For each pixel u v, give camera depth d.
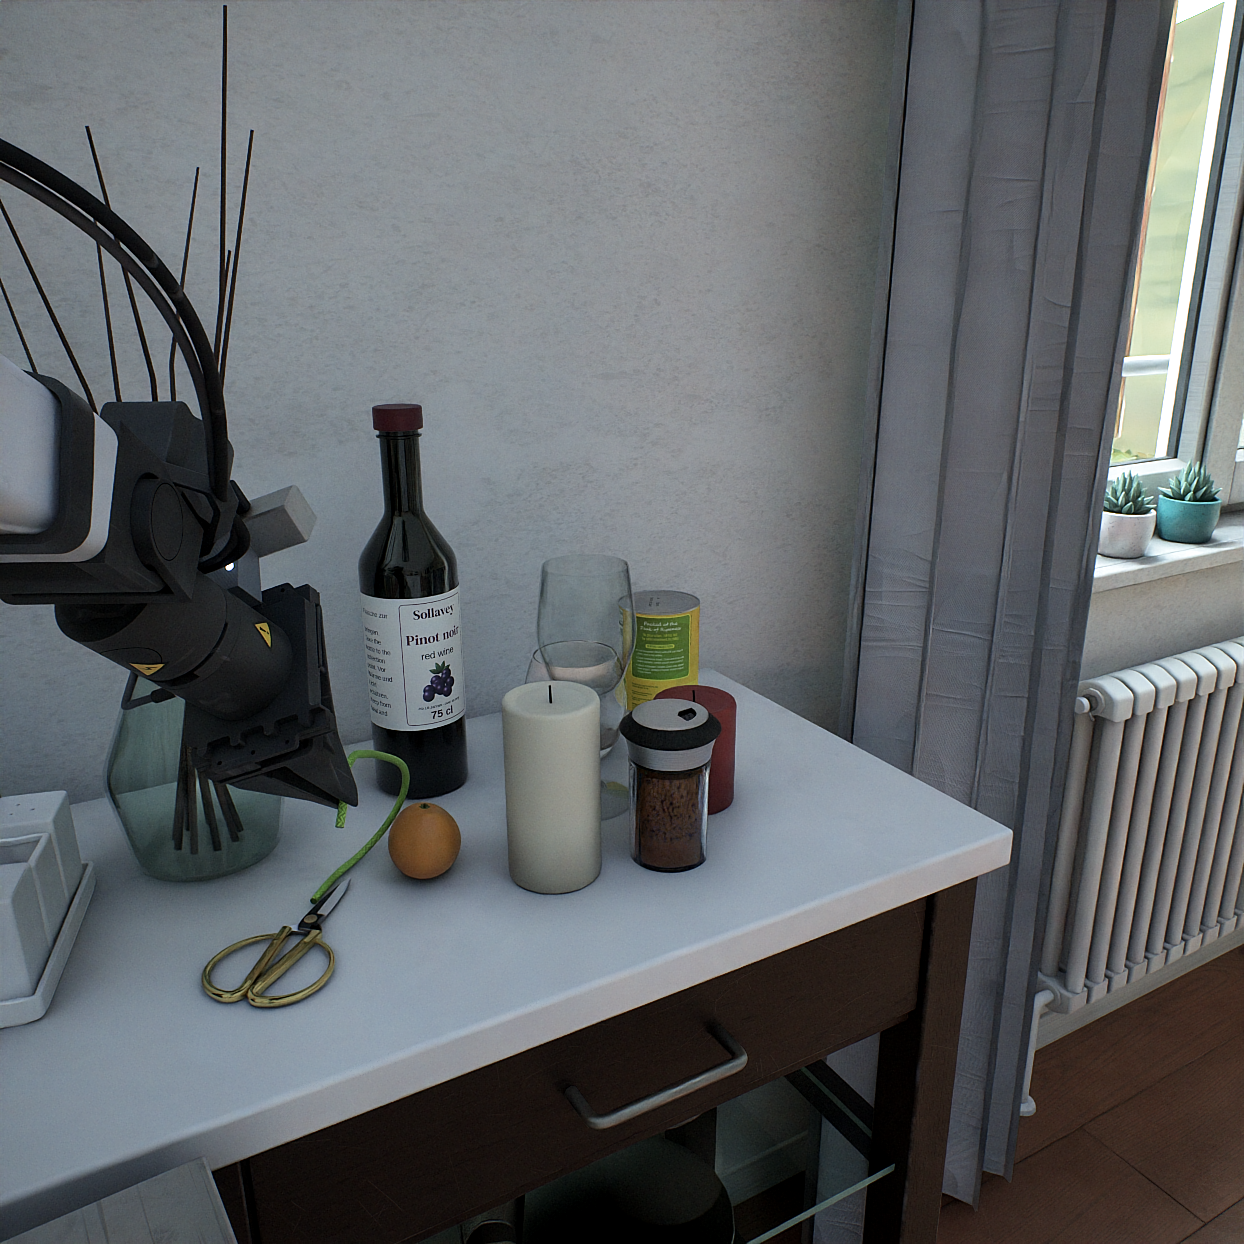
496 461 0.945
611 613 1.051
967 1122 1.336
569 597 1.021
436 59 0.828
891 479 1.004
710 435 1.053
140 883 0.712
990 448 1.032
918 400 0.977
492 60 0.850
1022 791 1.181
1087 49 0.960
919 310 0.955
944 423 0.974
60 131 0.720
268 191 0.794
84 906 0.677
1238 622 1.641
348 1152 0.579
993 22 0.868
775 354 1.066
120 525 0.400
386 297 0.858
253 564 0.578
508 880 0.713
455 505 0.937
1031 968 1.300
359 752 0.657
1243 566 1.605
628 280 0.962
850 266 1.084
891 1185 0.875
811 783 0.847
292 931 0.654
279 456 0.850
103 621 0.465
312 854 0.746
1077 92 0.972
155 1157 0.499
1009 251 0.976
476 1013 0.584
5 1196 0.470
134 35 0.726
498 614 0.987
